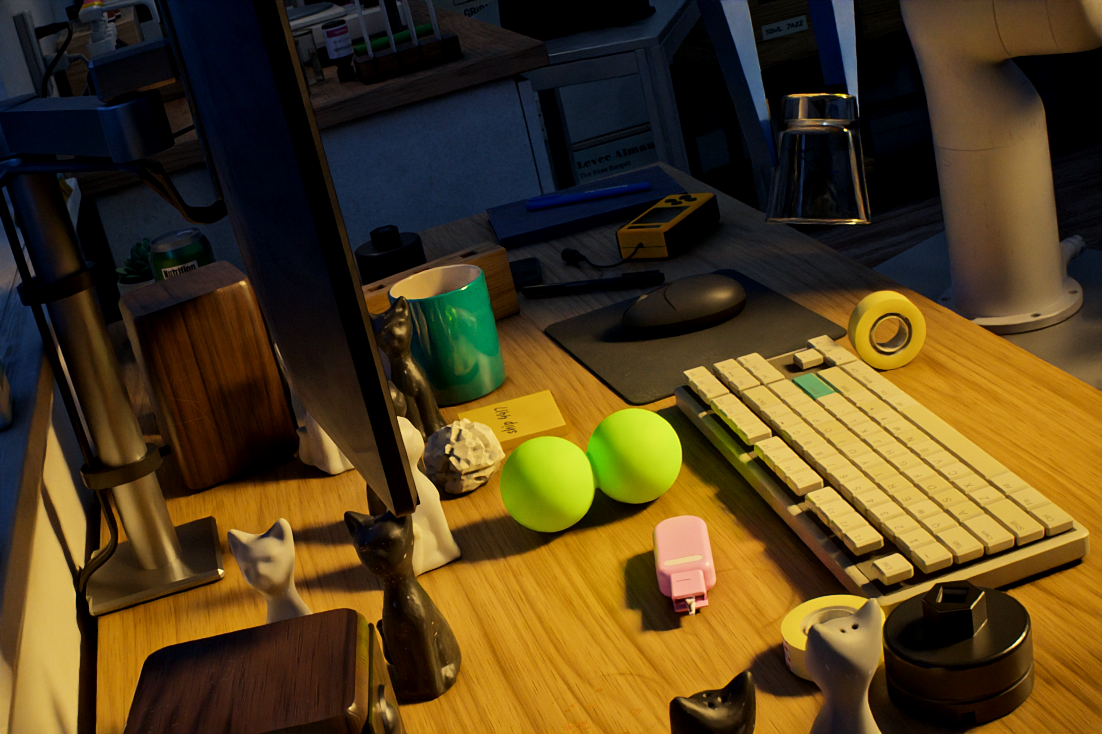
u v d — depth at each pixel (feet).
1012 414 3.109
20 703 2.564
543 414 3.729
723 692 1.895
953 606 2.223
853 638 1.946
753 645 2.584
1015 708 2.208
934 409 3.235
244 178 1.956
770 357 3.727
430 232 5.715
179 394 3.791
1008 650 2.167
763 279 4.295
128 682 3.047
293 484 3.793
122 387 3.345
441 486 3.553
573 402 3.818
